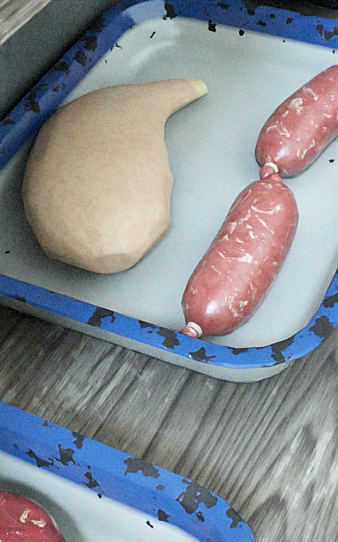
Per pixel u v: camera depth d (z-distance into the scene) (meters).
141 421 0.458
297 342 0.437
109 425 0.457
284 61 0.647
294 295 0.509
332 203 0.558
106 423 0.458
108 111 0.551
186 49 0.671
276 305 0.504
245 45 0.653
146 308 0.506
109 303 0.510
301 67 0.643
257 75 0.651
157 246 0.538
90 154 0.518
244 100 0.631
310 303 0.503
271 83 0.644
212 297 0.466
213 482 0.433
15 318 0.507
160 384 0.473
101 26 0.631
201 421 0.457
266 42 0.645
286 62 0.647
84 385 0.475
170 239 0.542
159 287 0.516
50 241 0.502
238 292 0.470
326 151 0.591
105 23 0.634
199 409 0.462
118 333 0.446
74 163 0.514
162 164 0.531
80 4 0.634
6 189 0.558
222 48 0.662
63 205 0.500
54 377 0.479
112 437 0.452
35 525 0.382
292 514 0.420
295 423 0.454
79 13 0.637
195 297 0.470
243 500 0.426
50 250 0.505
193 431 0.453
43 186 0.512
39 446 0.400
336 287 0.459
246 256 0.480
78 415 0.462
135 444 0.449
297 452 0.442
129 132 0.539
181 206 0.561
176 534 0.387
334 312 0.448
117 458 0.391
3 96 0.585
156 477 0.384
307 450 0.443
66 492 0.407
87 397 0.469
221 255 0.480
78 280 0.522
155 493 0.380
